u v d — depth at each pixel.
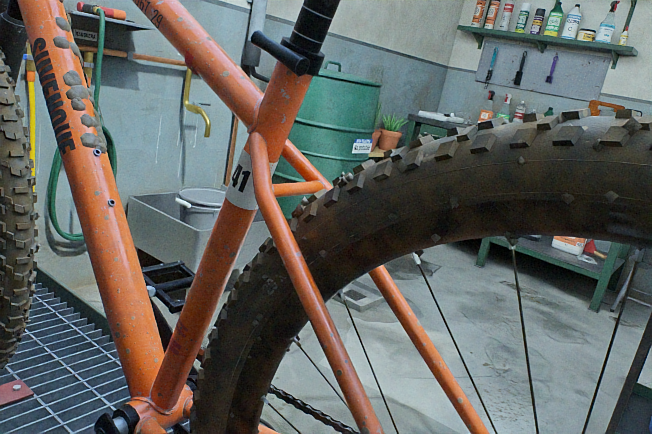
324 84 2.479
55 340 1.286
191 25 0.516
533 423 1.973
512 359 2.435
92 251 0.628
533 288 3.451
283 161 2.615
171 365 0.576
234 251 0.519
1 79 0.784
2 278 0.787
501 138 0.337
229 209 0.497
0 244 0.773
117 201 0.650
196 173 2.616
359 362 2.151
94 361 1.226
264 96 0.460
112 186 0.651
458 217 0.366
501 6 4.019
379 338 2.382
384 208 0.389
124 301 0.617
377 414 1.843
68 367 1.174
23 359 1.199
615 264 3.464
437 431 1.816
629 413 1.832
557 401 2.157
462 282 3.300
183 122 2.462
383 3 3.374
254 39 0.437
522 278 3.607
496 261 3.871
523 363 2.418
